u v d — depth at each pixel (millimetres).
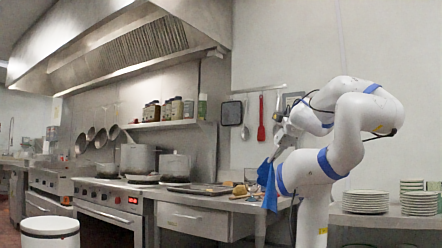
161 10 2272
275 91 1957
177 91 2511
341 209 1386
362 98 528
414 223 948
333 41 1735
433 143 1328
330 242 1620
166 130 2426
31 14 2499
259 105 1992
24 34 2946
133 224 1549
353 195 1227
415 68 1416
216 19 2038
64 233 1259
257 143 2000
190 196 1324
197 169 2184
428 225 912
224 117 2156
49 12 2389
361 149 550
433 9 1347
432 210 962
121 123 2967
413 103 1414
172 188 1474
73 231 1320
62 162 3103
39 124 5791
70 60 3311
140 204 1532
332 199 1555
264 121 1985
